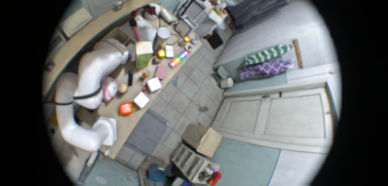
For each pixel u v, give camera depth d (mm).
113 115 458
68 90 129
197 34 1429
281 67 1061
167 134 1471
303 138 545
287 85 1022
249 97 1649
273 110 1114
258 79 1628
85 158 405
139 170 1070
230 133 1456
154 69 625
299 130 641
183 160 1164
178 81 1677
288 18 977
